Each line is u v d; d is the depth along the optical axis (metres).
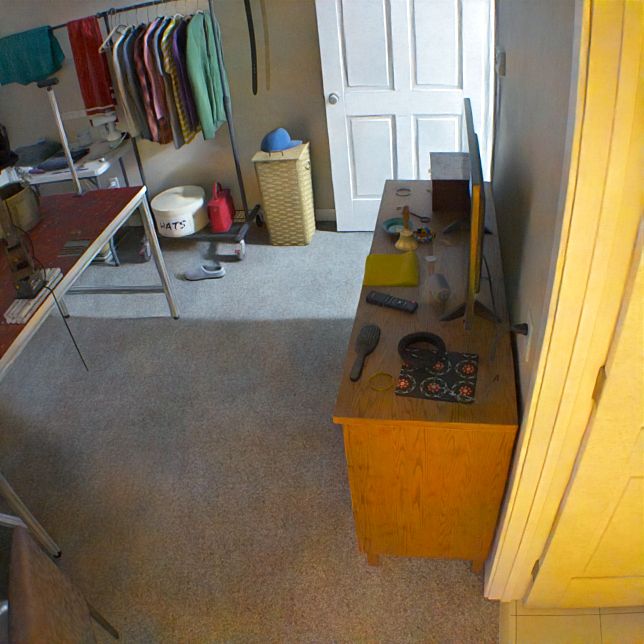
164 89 3.000
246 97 3.410
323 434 2.471
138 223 4.143
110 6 3.047
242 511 2.194
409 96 3.121
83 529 2.147
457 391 1.460
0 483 1.714
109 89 3.286
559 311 1.027
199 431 2.532
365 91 3.131
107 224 2.392
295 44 3.144
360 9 2.811
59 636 1.197
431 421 1.393
